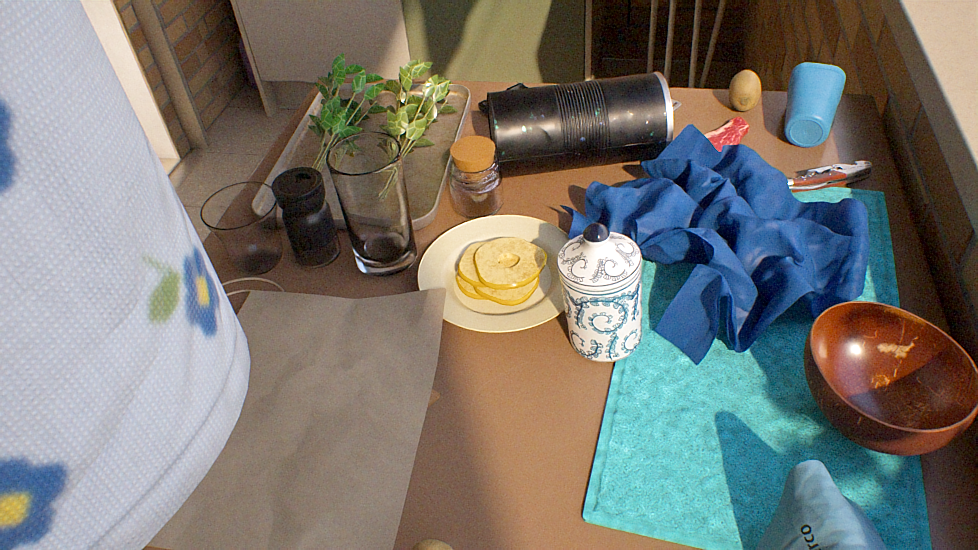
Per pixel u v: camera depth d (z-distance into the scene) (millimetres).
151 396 135
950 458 577
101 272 123
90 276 121
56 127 114
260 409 660
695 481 577
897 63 933
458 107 1017
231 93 2881
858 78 1117
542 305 711
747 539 539
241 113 2808
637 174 877
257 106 2836
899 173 895
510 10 2288
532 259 725
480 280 714
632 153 848
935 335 583
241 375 166
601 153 842
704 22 2701
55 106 113
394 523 576
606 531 558
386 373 680
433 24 2374
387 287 771
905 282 716
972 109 712
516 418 639
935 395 584
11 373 112
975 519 539
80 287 120
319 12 2428
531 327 714
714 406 626
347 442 626
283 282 790
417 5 2340
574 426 628
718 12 1916
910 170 857
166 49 2375
